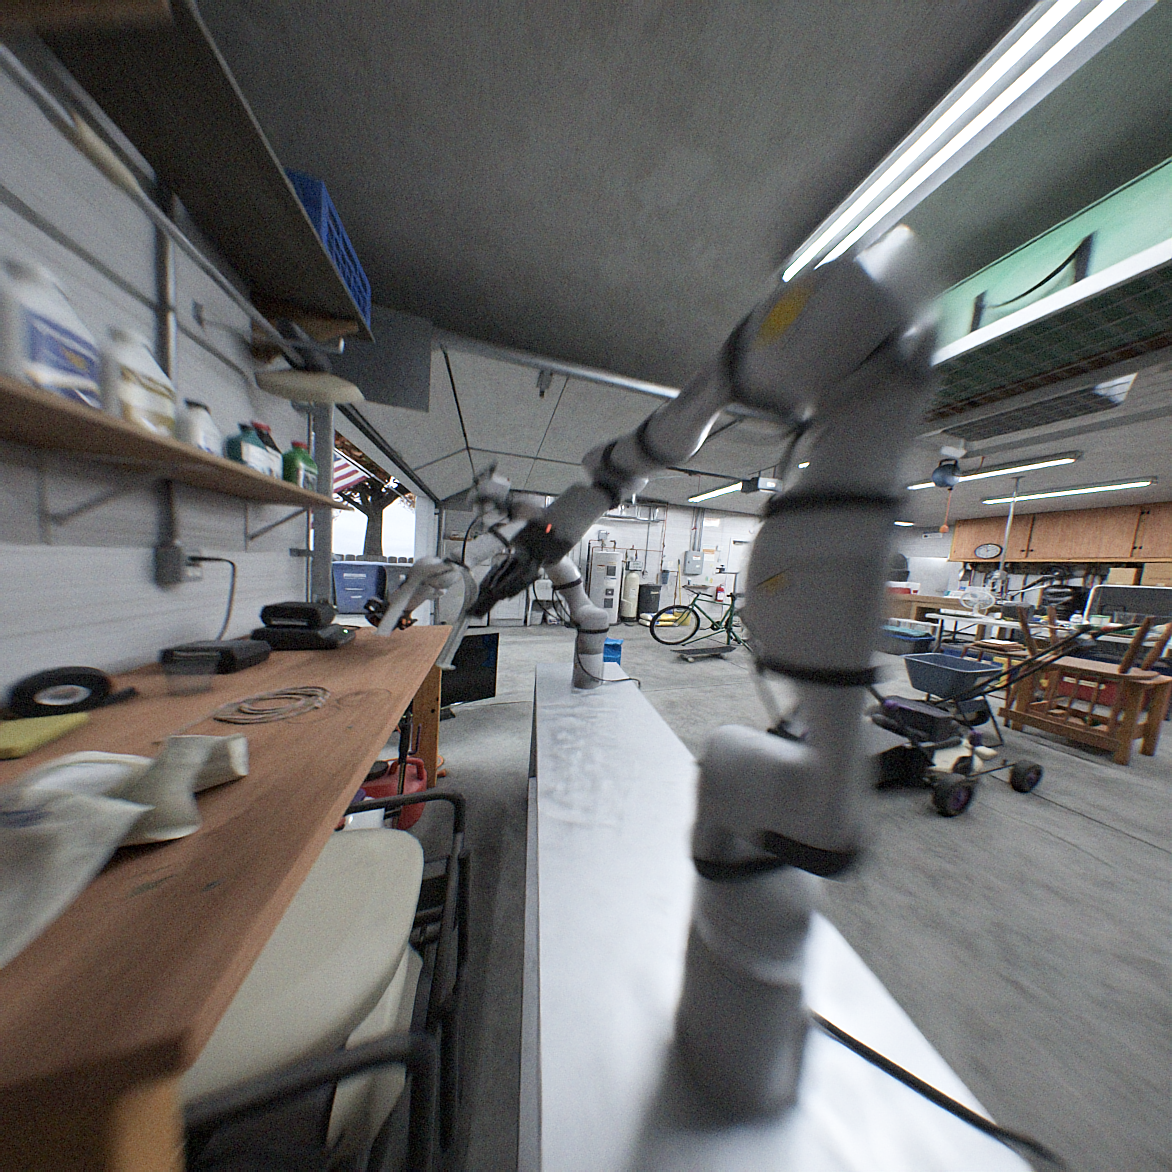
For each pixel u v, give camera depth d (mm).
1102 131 840
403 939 467
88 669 527
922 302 180
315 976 405
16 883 225
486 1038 632
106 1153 176
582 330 1644
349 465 3819
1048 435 1595
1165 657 3605
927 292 181
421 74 799
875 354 186
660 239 1171
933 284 1296
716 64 761
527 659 3111
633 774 606
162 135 595
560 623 5078
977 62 703
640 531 5750
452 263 1307
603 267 1292
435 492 3450
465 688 2005
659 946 332
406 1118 538
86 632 612
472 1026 647
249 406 973
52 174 532
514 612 4648
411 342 1291
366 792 1059
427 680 1266
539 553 409
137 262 660
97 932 223
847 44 723
